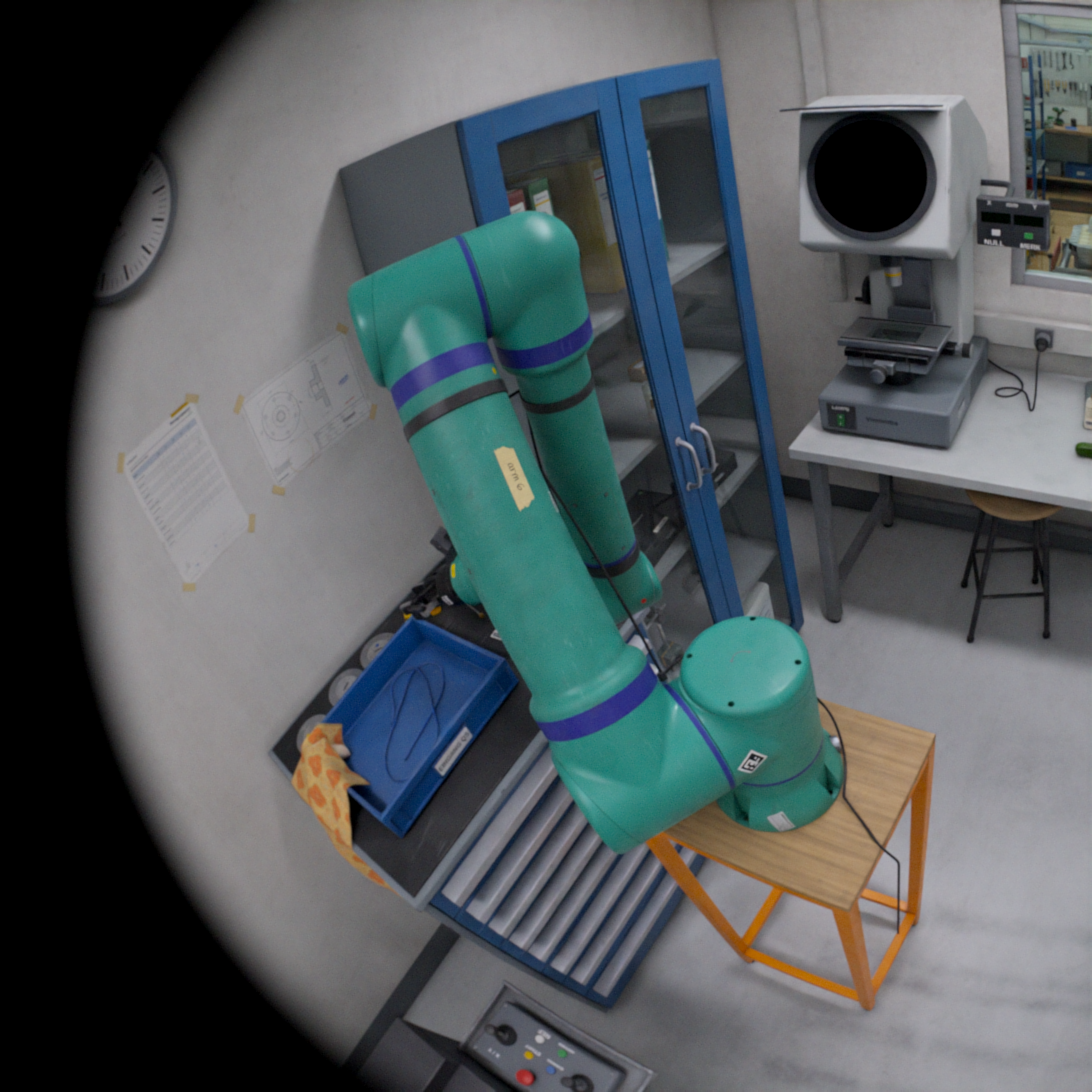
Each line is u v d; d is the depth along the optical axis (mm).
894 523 3004
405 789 899
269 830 990
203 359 824
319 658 1172
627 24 1631
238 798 921
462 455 652
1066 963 1433
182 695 814
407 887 815
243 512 966
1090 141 7424
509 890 1011
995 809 1885
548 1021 864
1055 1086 1123
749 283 1734
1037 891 1638
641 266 1331
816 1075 1254
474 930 917
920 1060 1265
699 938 1622
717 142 1463
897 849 1820
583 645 707
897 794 937
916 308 2098
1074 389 2217
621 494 992
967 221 1762
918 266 2017
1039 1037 1262
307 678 1139
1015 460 1928
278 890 977
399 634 1193
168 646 789
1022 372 2335
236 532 953
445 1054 690
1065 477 1843
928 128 1511
